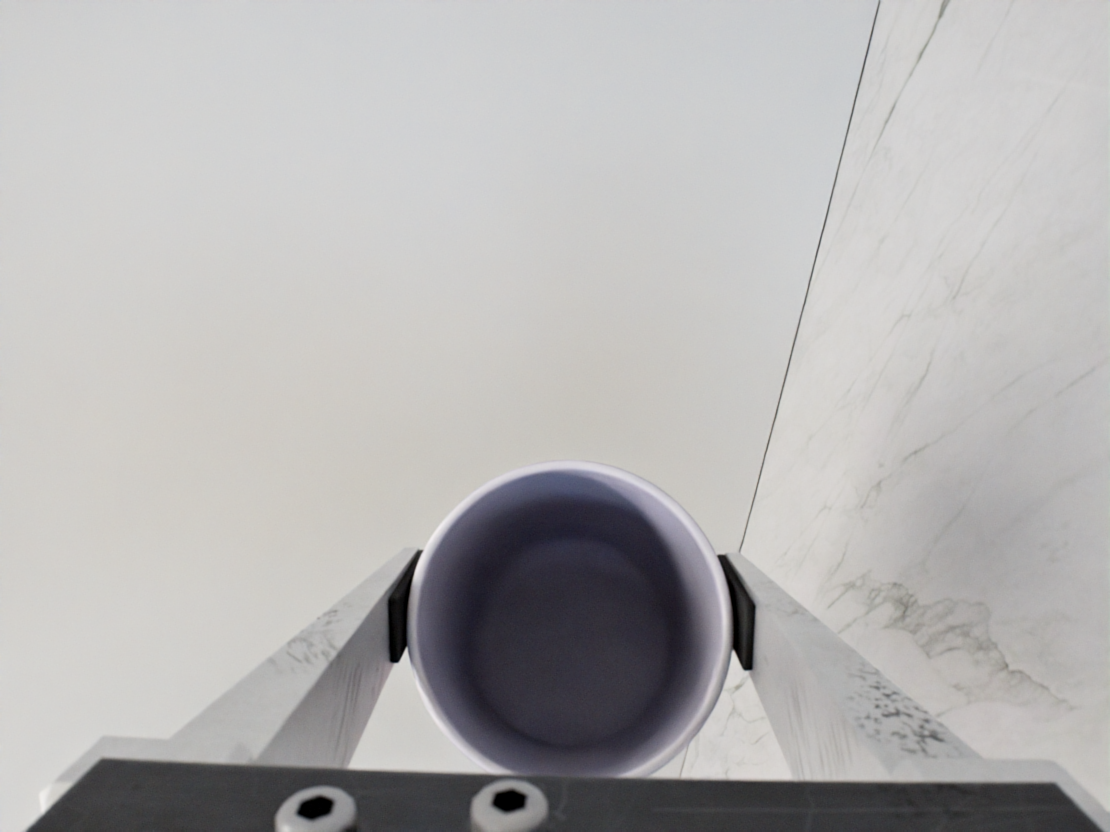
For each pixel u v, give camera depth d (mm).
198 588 317
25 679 320
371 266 267
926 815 61
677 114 265
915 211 251
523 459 323
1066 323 198
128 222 241
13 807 355
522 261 279
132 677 333
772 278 307
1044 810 61
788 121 276
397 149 250
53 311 249
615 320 300
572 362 305
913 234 252
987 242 222
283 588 327
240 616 330
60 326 252
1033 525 210
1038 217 204
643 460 338
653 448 336
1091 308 190
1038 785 64
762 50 261
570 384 310
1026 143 207
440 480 318
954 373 237
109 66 219
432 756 405
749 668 153
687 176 277
